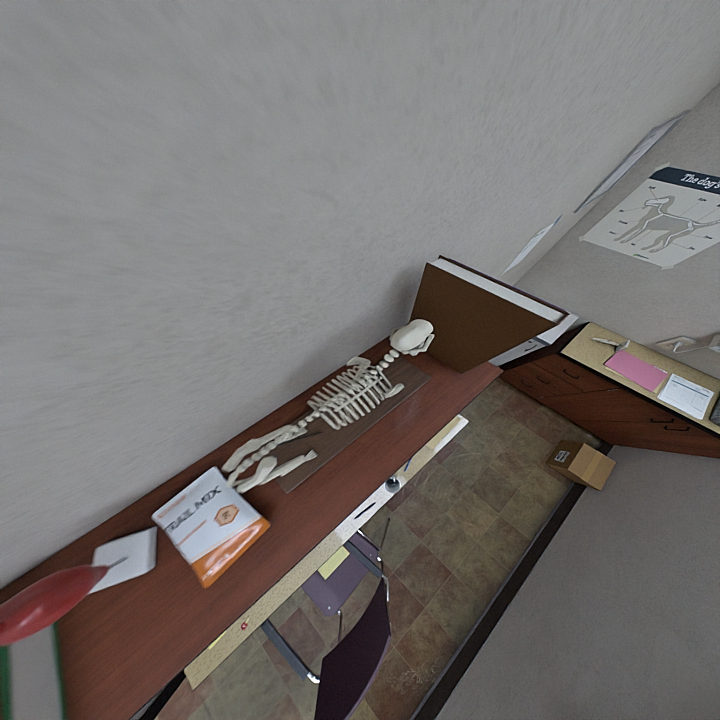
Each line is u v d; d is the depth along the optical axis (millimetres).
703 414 1055
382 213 188
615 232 967
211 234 120
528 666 979
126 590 290
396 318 446
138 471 276
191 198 103
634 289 1087
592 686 821
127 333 133
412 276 332
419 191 196
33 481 179
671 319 1085
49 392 132
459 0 107
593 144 371
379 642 742
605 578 1055
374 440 388
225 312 167
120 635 269
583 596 1054
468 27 119
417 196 199
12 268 86
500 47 139
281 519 329
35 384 124
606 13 170
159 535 320
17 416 131
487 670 1061
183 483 355
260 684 1149
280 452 365
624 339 1294
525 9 130
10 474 160
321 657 1196
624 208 892
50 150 72
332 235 173
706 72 451
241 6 73
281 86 93
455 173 207
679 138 696
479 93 155
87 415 162
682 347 1150
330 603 1016
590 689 818
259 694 1133
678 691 703
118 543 305
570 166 385
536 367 1527
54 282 96
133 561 295
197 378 206
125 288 115
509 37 137
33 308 99
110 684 250
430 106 140
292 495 345
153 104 77
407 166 166
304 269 183
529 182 329
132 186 89
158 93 76
